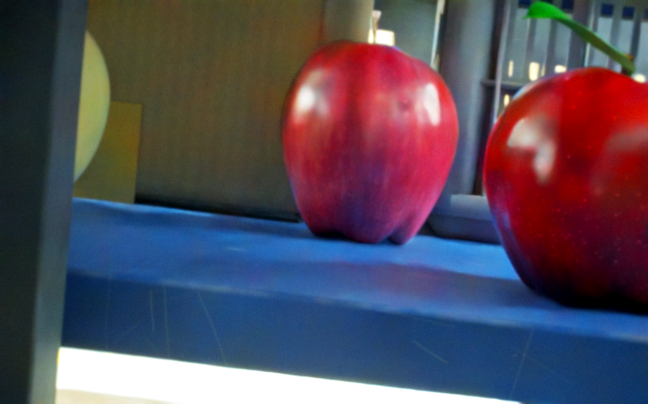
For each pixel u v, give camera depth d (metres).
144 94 0.493
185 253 0.297
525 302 0.274
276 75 0.488
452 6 0.509
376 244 0.424
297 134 0.413
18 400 0.190
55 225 0.192
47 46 0.182
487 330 0.235
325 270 0.296
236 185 0.495
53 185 0.189
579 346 0.235
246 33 0.487
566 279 0.279
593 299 0.282
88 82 0.368
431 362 0.236
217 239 0.358
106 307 0.236
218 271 0.262
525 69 0.514
